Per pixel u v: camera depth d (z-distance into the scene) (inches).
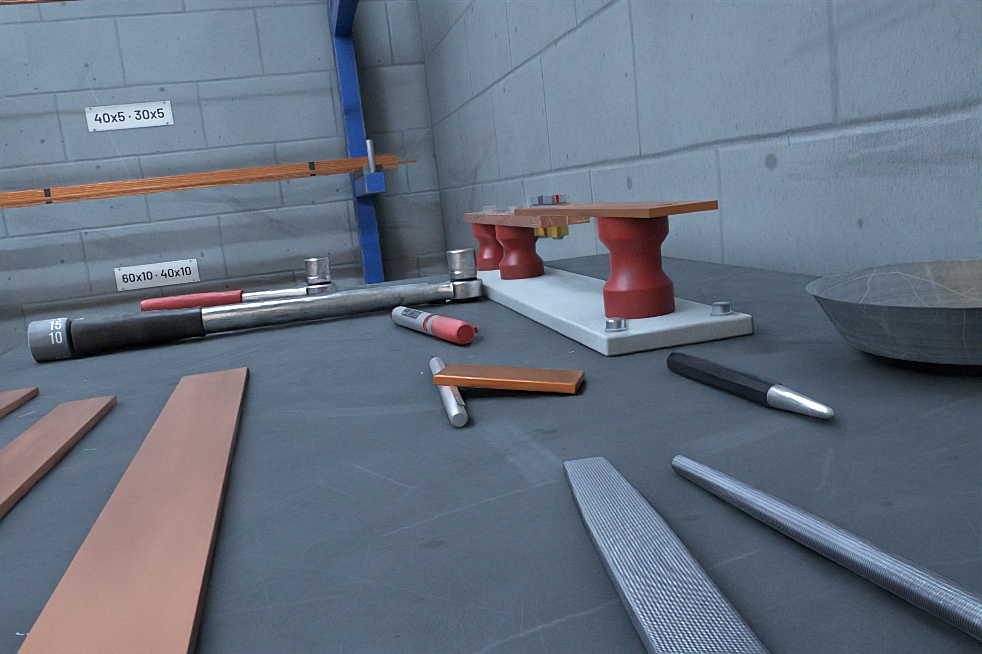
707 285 27.53
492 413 14.70
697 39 33.99
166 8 96.73
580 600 7.81
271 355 23.35
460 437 13.47
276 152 101.38
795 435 11.76
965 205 21.33
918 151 22.69
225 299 34.56
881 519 8.81
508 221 29.78
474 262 30.09
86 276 98.84
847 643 6.66
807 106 27.33
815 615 7.12
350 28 94.10
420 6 100.39
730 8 31.16
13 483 12.99
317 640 7.62
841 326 14.94
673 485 10.40
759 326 19.77
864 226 25.35
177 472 12.61
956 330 12.84
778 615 7.18
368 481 11.83
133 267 99.67
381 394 17.11
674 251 39.04
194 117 98.93
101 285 99.32
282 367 21.34
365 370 19.76
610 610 7.57
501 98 67.52
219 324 27.96
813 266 28.25
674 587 7.18
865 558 7.32
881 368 14.81
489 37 68.61
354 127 98.60
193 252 100.96
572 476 10.61
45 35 94.53
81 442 15.90
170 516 10.73
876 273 17.58
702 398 14.17
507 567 8.66
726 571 8.06
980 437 10.88
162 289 100.80
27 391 20.86
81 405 18.40
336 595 8.46
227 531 10.53
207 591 8.88
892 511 8.97
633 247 19.80
